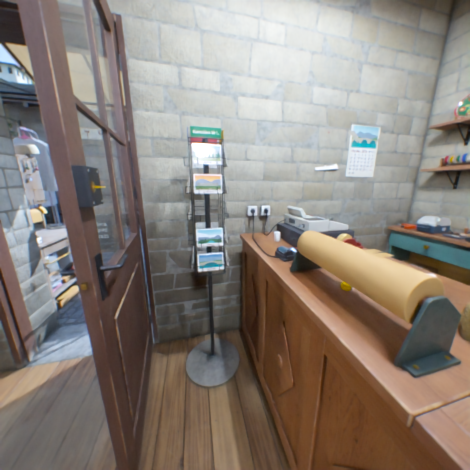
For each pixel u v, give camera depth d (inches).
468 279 61.24
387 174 70.08
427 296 15.54
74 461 35.95
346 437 19.66
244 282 57.21
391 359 16.06
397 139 67.85
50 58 16.69
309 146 60.34
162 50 45.75
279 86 54.12
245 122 53.95
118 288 30.54
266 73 52.46
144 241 54.65
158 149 50.20
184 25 45.69
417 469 12.68
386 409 14.62
